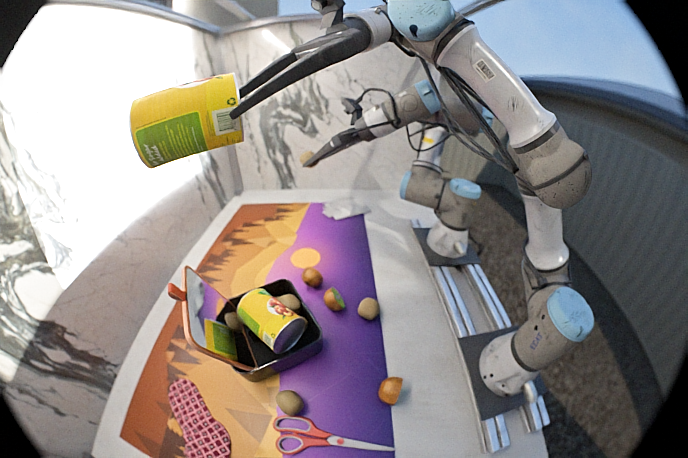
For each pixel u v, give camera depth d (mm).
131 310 359
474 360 309
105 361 237
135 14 183
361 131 385
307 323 414
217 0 318
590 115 1706
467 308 461
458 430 233
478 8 297
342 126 851
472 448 196
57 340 133
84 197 236
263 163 953
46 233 146
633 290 773
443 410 273
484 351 309
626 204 942
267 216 821
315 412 287
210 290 351
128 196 367
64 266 185
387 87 740
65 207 189
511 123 144
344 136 384
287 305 403
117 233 336
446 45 130
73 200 208
